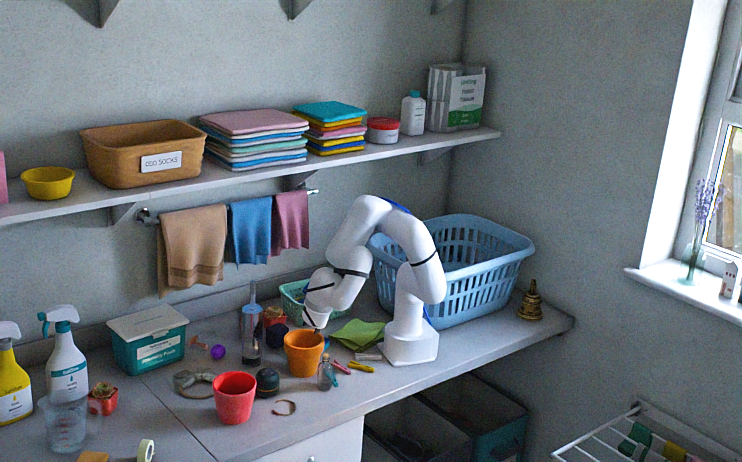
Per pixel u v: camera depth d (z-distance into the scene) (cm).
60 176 194.9
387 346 234.1
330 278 210.0
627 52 234.2
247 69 232.2
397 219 210.8
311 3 238.5
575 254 262.3
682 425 242.0
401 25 262.8
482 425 308.1
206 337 239.0
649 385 249.8
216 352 226.0
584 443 274.3
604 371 262.1
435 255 213.5
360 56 256.4
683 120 232.7
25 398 196.3
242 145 215.6
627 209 244.1
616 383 259.3
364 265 208.3
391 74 266.9
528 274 279.5
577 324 267.0
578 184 256.2
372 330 245.2
